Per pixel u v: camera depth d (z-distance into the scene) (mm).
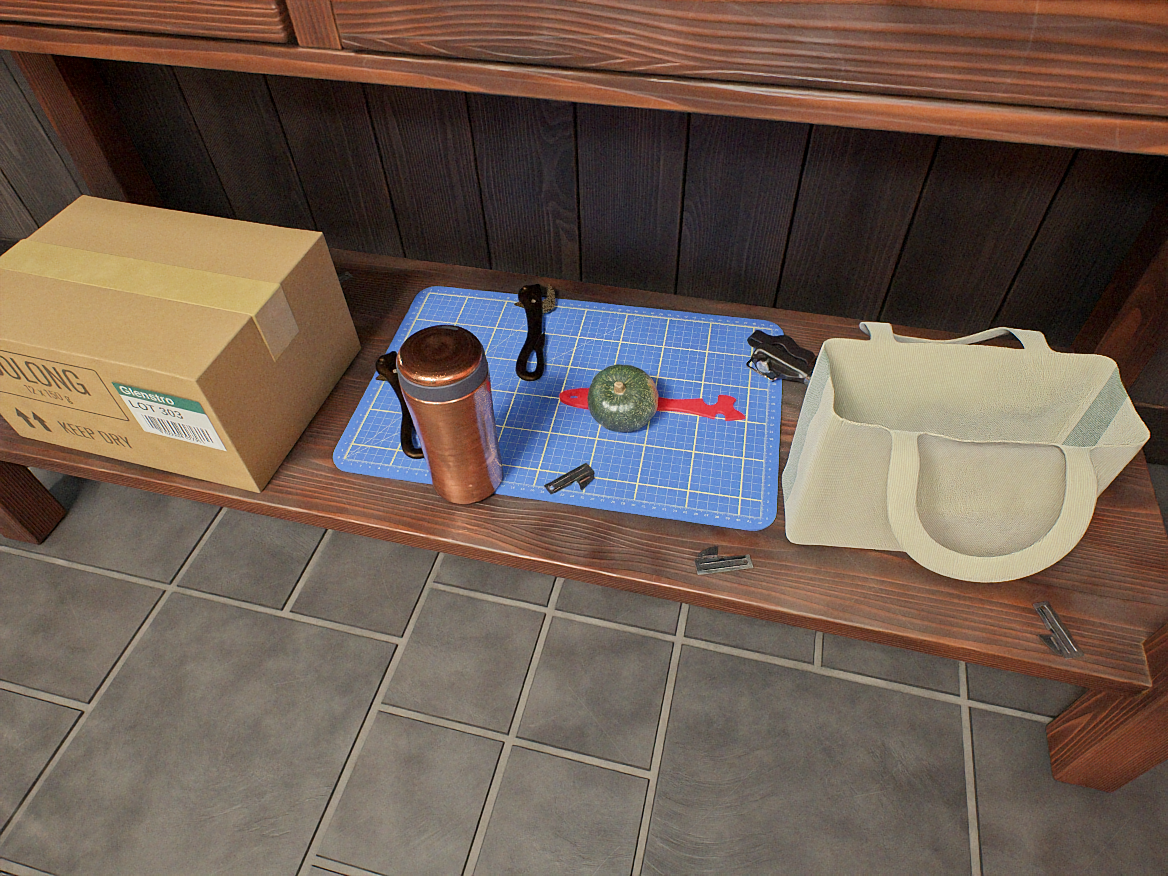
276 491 765
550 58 344
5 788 770
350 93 880
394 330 919
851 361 634
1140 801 731
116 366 664
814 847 713
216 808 751
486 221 967
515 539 719
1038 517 632
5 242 1234
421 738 790
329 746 787
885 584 677
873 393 646
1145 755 664
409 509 746
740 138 805
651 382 780
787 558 697
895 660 829
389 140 915
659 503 738
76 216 811
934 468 613
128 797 760
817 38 311
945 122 327
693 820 731
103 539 963
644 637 855
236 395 697
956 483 621
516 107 842
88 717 815
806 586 678
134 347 672
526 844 722
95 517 986
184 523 976
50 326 694
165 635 874
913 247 849
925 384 633
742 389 834
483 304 941
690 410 811
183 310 703
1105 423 602
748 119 788
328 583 913
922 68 309
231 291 718
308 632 872
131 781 770
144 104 965
